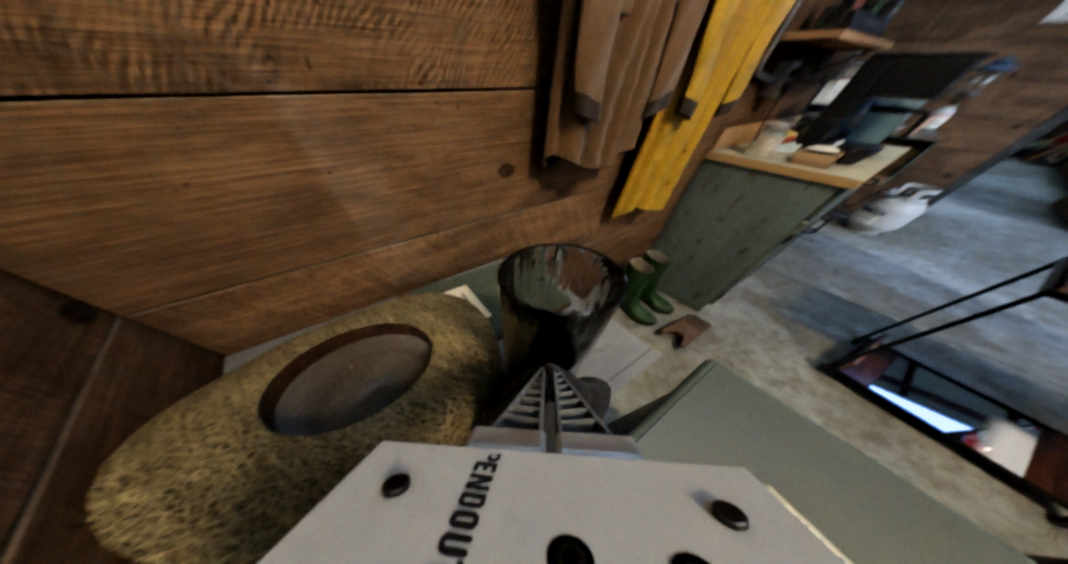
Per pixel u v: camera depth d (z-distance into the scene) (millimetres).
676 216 1233
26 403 237
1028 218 2445
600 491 60
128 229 304
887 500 288
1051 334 1339
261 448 237
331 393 380
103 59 226
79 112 236
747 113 961
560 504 56
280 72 285
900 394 1003
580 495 59
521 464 68
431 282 654
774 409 364
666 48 440
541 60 428
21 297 279
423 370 418
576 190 717
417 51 335
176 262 349
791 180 867
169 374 373
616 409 1004
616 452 79
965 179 1880
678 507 56
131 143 263
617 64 415
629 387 1075
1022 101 1608
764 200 949
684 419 352
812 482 300
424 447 74
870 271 1740
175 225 323
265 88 287
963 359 1211
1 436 214
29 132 230
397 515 53
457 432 296
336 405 374
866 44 782
